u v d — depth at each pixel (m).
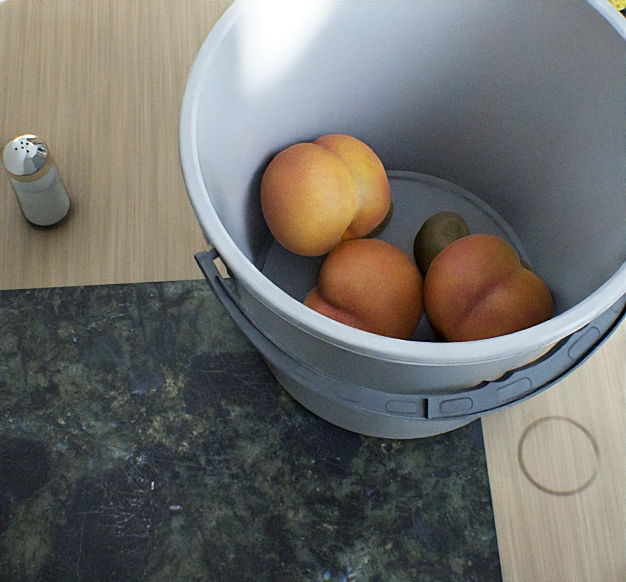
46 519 0.773
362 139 0.844
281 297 0.578
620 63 0.664
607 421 0.811
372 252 0.761
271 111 0.754
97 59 0.936
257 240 0.836
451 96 0.798
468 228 0.825
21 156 0.795
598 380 0.824
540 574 0.764
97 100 0.919
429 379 0.635
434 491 0.786
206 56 0.641
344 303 0.754
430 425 0.756
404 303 0.755
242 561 0.763
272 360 0.603
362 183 0.762
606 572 0.766
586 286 0.711
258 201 0.808
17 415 0.804
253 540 0.769
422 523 0.776
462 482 0.789
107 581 0.756
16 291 0.845
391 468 0.792
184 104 0.627
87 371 0.819
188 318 0.838
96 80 0.927
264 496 0.782
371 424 0.758
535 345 0.573
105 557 0.763
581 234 0.752
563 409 0.814
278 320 0.636
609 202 0.703
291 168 0.752
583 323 0.579
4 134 0.904
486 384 0.641
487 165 0.838
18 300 0.842
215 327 0.835
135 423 0.803
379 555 0.767
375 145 0.854
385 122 0.831
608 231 0.698
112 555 0.764
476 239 0.752
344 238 0.790
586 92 0.707
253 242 0.826
